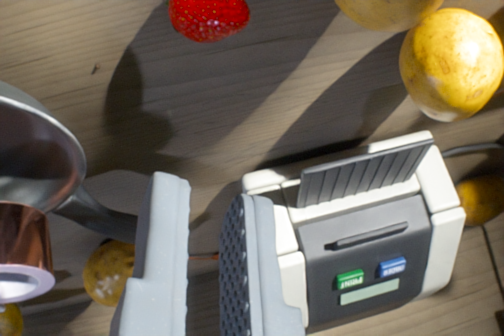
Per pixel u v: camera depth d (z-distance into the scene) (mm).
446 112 342
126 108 365
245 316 140
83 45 294
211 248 724
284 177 503
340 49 369
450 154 614
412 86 341
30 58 291
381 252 488
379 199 488
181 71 344
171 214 149
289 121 448
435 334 797
